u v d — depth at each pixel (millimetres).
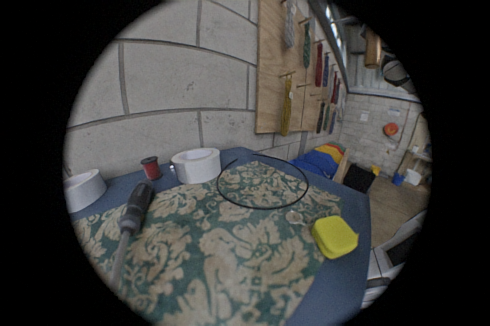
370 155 2427
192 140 369
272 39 373
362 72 1976
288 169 291
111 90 157
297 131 863
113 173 221
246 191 199
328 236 93
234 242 111
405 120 1447
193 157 278
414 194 1213
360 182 1413
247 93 446
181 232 115
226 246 106
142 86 207
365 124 2338
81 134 135
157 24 148
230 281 73
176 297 54
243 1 230
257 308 54
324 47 766
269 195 189
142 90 212
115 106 179
